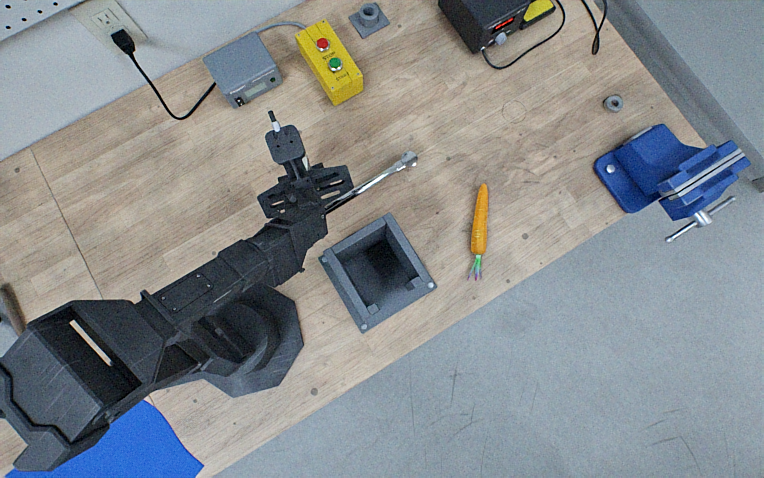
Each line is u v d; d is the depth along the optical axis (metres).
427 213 0.783
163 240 0.774
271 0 0.824
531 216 0.781
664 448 1.545
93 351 0.329
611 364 1.599
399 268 0.756
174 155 0.804
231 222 0.780
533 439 1.551
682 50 1.702
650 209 1.708
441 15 0.857
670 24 1.688
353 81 0.773
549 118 0.816
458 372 1.594
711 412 1.568
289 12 0.859
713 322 1.627
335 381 0.729
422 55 0.841
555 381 1.588
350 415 1.567
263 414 0.719
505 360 1.602
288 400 0.723
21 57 0.654
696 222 0.727
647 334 1.619
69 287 0.759
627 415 1.566
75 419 0.296
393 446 1.548
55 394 0.299
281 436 1.554
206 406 0.722
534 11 0.828
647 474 1.530
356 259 0.759
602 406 1.572
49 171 0.798
